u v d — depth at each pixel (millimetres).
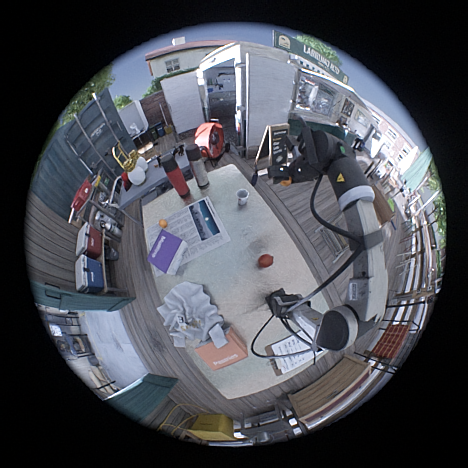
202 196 670
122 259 1406
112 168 1426
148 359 824
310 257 1356
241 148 1831
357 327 60
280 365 320
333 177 119
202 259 538
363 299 68
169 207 655
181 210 641
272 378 293
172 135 2894
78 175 817
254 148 1847
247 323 428
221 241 567
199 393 635
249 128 1448
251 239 566
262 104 1084
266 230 580
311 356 320
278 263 520
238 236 573
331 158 116
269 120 1372
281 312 288
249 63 430
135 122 1908
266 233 574
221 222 603
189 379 758
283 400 498
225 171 744
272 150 1437
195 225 602
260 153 1664
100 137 745
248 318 436
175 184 576
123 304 1055
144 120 1854
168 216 631
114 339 843
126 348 826
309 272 495
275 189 1758
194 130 2395
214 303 465
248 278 501
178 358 904
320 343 99
